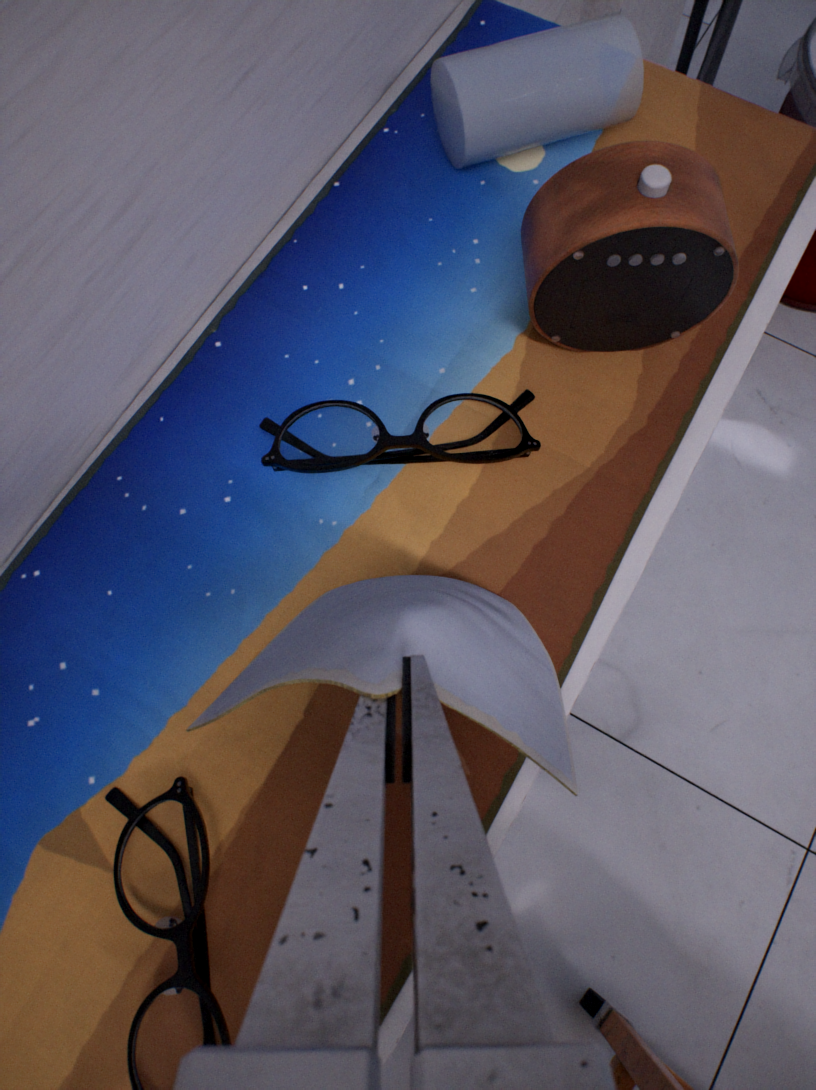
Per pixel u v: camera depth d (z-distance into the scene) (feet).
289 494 1.220
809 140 1.455
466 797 0.414
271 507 1.212
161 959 0.997
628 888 3.404
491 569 1.175
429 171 1.442
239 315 1.334
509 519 1.202
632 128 1.476
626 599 1.160
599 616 1.151
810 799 3.523
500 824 1.054
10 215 0.892
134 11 0.901
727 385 1.284
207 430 1.259
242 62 1.116
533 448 1.199
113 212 1.039
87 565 1.182
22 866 1.023
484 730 1.094
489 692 0.735
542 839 3.477
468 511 1.207
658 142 1.047
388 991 0.983
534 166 1.444
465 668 0.709
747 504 4.023
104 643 1.141
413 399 1.275
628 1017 3.231
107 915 1.015
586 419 1.261
